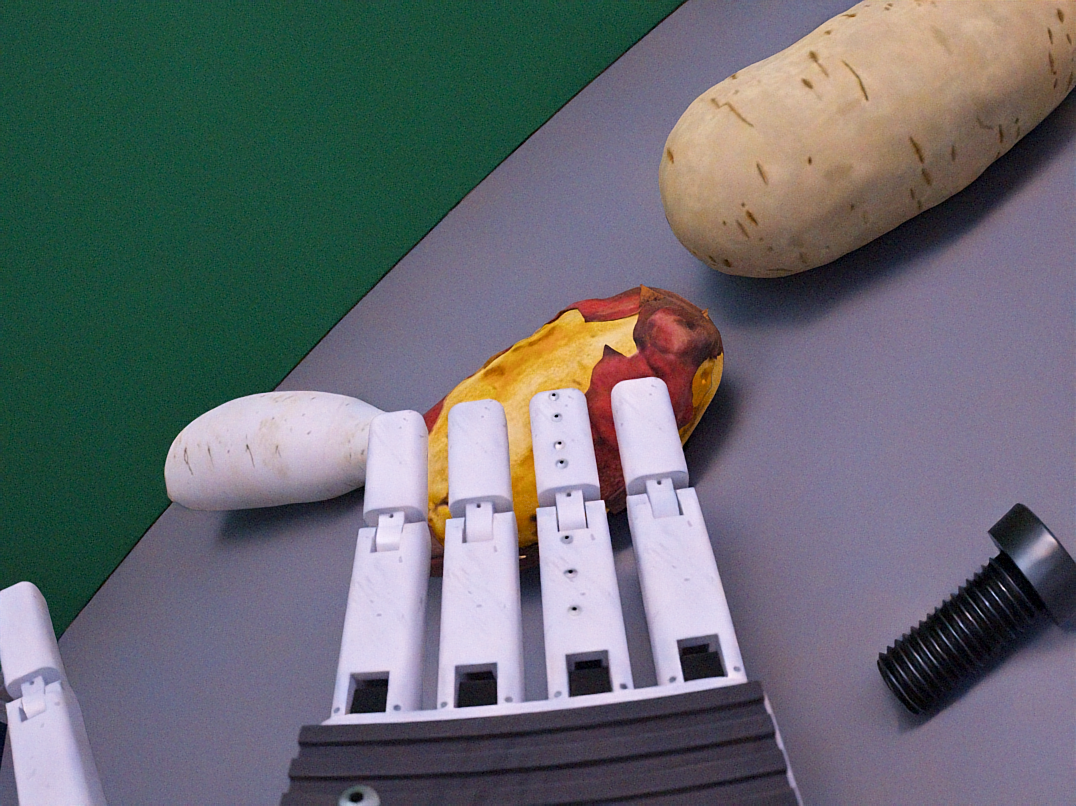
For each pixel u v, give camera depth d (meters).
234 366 0.482
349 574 0.328
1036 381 0.175
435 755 0.100
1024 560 0.130
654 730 0.101
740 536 0.216
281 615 0.345
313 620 0.326
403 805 0.092
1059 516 0.152
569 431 0.170
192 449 0.365
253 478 0.346
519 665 0.131
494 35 0.425
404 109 0.433
